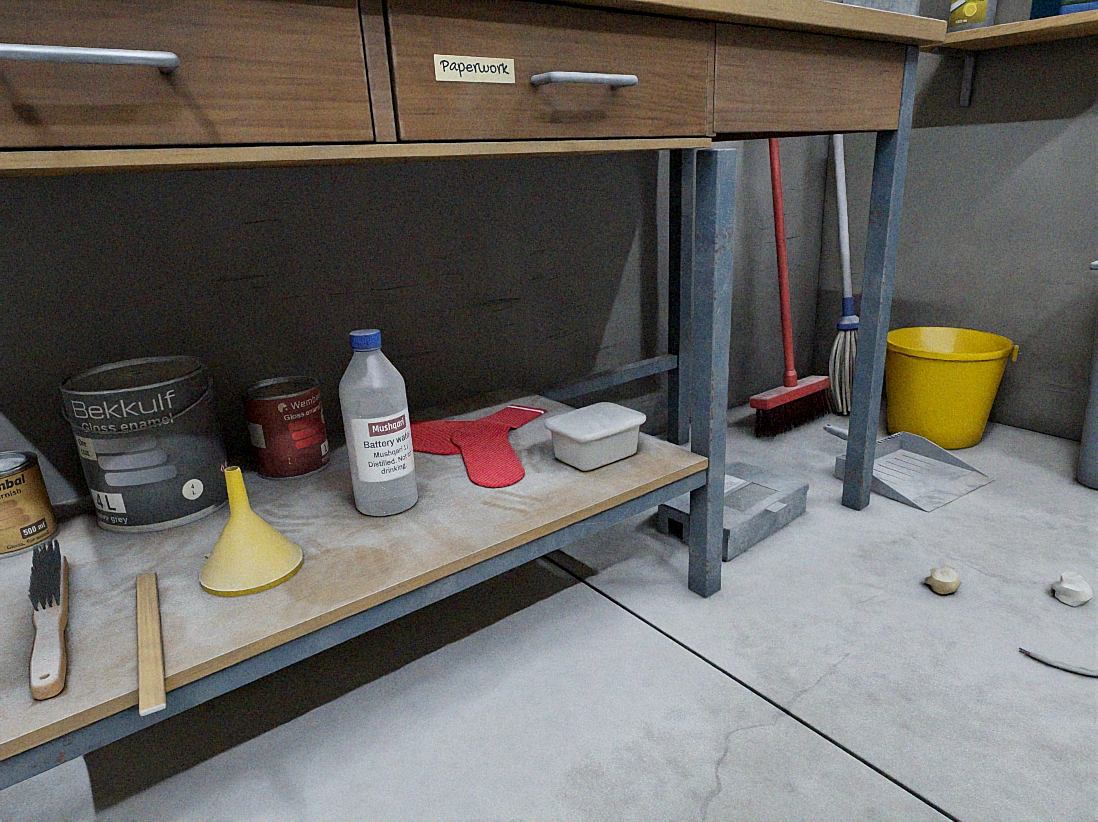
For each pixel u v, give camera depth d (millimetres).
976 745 849
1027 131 1627
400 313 1325
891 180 1209
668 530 1358
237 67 570
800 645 1035
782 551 1281
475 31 686
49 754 607
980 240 1757
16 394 996
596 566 1259
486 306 1437
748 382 2037
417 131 674
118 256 1032
